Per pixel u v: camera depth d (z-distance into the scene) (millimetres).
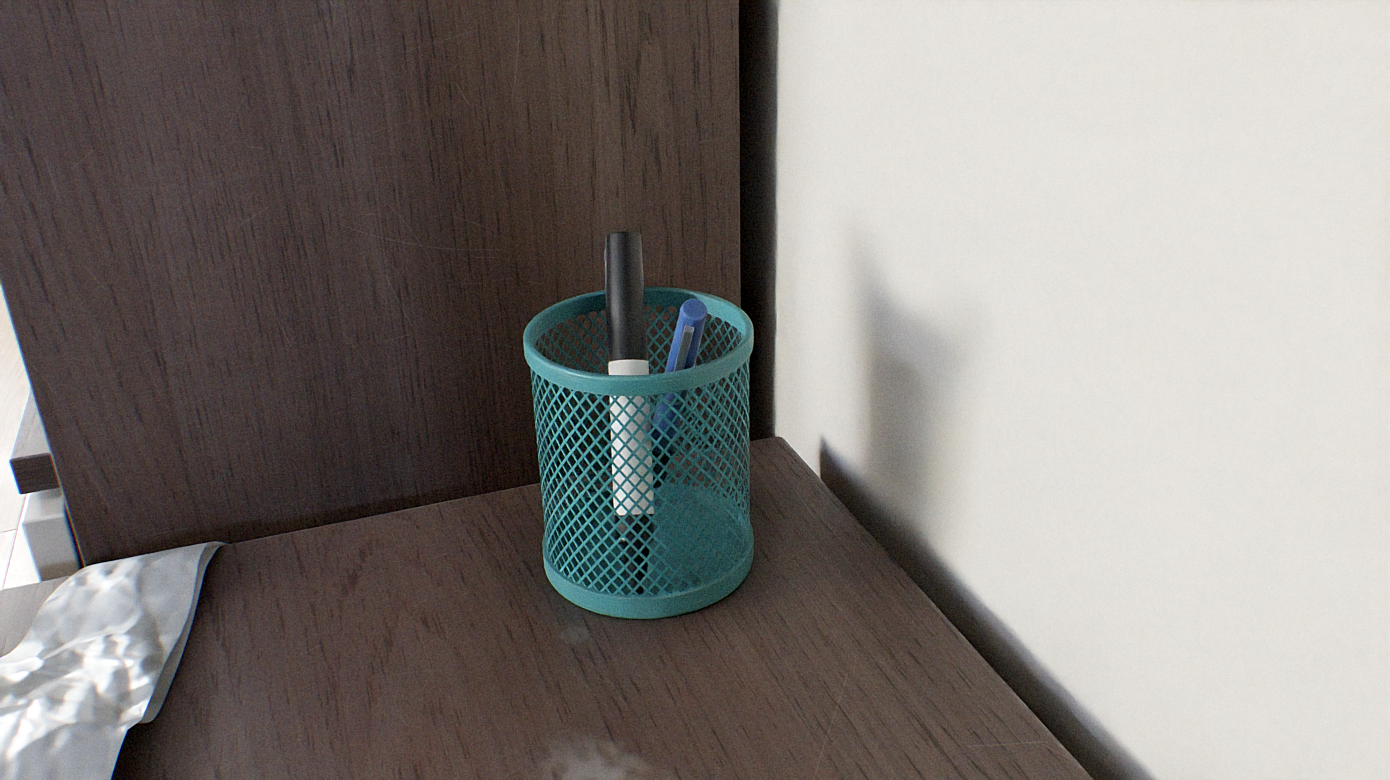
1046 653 420
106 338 495
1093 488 378
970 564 460
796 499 515
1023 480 415
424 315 538
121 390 506
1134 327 346
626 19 514
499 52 501
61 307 484
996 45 386
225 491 540
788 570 469
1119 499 367
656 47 523
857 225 501
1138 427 352
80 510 522
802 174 543
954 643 427
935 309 452
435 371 551
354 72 485
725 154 555
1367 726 291
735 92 544
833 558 475
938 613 443
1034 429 403
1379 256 265
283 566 479
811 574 466
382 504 570
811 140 528
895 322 484
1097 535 380
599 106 525
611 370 452
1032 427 404
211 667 425
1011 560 432
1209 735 346
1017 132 383
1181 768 361
